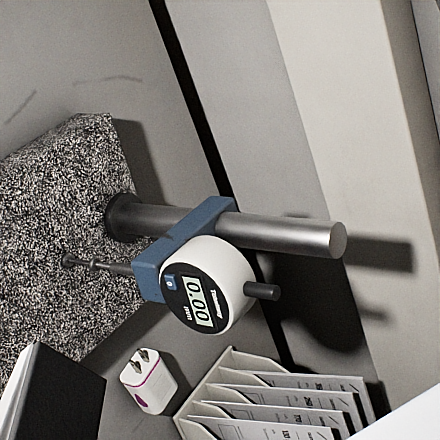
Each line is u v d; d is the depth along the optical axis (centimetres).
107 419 74.3
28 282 60.8
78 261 62.4
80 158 63.9
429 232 72.4
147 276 56.5
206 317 53.5
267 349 93.4
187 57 83.1
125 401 76.0
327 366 100.4
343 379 80.0
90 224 65.2
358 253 78.7
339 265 88.7
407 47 66.0
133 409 76.9
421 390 85.4
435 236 73.0
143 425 78.1
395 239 75.0
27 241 60.5
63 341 63.9
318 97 70.3
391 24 63.7
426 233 72.6
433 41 67.1
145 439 78.5
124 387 75.7
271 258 94.2
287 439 78.3
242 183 89.5
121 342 75.0
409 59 66.5
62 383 14.9
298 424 79.8
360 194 74.2
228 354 86.7
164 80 76.8
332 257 55.2
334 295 92.0
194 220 60.0
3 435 13.7
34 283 61.3
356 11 63.4
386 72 65.2
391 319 81.6
